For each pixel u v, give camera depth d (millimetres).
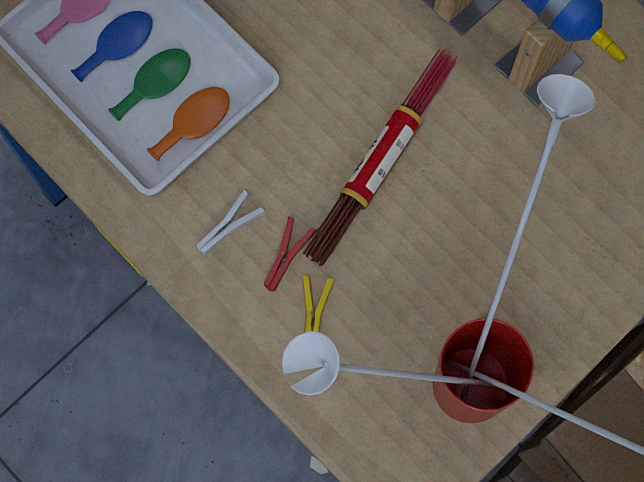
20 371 2031
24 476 1990
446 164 1282
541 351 1238
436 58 1309
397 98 1298
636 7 1326
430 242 1263
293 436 2012
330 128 1290
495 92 1301
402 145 1264
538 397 1227
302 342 862
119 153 1279
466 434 1218
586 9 1136
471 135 1290
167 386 2028
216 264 1255
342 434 1217
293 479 1995
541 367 1234
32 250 2079
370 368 936
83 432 2009
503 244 1263
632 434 1499
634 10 1326
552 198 1275
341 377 1230
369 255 1259
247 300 1247
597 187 1278
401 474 1209
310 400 1225
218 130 1262
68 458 1998
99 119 1288
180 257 1257
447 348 1160
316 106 1295
